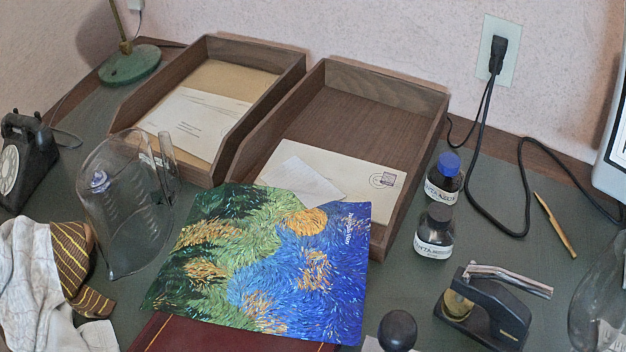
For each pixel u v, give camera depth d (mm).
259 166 710
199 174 668
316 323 488
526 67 703
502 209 648
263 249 562
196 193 676
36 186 680
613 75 608
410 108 809
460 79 783
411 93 789
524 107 748
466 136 774
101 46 1090
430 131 682
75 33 979
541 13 631
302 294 515
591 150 716
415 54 798
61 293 516
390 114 808
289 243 569
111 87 911
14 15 720
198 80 894
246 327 484
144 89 799
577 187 681
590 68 632
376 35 813
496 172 707
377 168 699
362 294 515
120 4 1074
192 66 922
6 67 761
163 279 536
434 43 767
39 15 823
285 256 554
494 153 742
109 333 494
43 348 438
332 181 679
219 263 545
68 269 516
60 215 639
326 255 555
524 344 475
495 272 443
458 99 809
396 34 792
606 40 581
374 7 780
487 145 757
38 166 677
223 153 672
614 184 531
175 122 788
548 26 637
